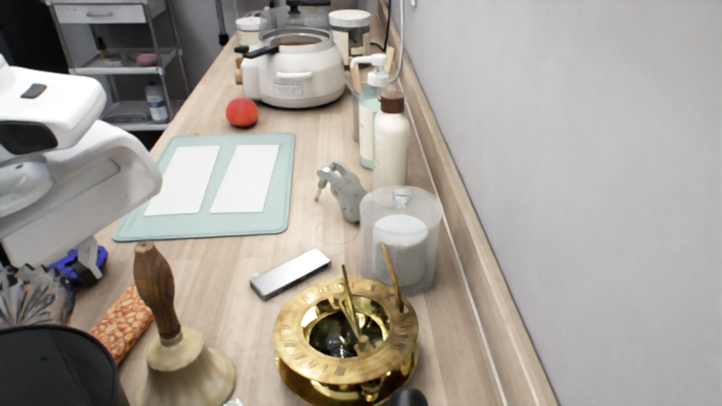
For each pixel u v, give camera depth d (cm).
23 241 35.4
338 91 96.2
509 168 44.1
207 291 52.0
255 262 56.1
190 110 94.4
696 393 21.1
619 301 26.9
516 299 43.3
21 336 22.1
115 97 281.0
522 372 37.0
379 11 160.5
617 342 27.2
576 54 31.0
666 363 23.0
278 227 61.4
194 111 94.0
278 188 69.5
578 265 31.5
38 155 36.7
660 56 22.9
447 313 49.6
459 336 47.0
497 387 42.2
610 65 27.1
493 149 48.7
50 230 36.7
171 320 36.9
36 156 36.9
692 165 21.0
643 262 24.6
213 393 40.1
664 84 22.6
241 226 61.6
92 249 40.6
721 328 19.6
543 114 36.4
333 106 96.7
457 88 63.2
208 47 274.6
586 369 30.8
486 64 50.3
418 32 93.4
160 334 37.3
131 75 280.4
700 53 20.3
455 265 55.9
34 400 24.2
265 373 43.2
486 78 50.4
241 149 79.5
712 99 19.7
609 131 27.4
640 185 24.7
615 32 26.5
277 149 79.6
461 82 61.0
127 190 40.6
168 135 84.8
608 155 27.6
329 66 91.9
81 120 30.7
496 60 47.0
